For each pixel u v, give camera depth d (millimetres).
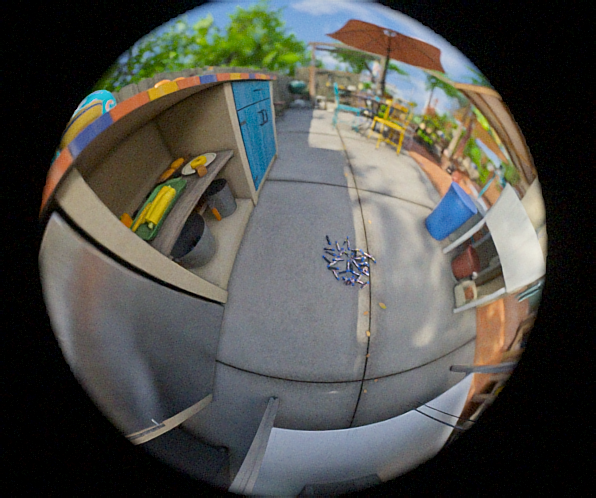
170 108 346
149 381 135
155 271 280
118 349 93
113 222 141
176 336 314
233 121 506
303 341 625
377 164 1400
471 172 1568
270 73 1589
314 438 201
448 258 784
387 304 686
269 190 1148
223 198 783
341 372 525
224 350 591
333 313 690
